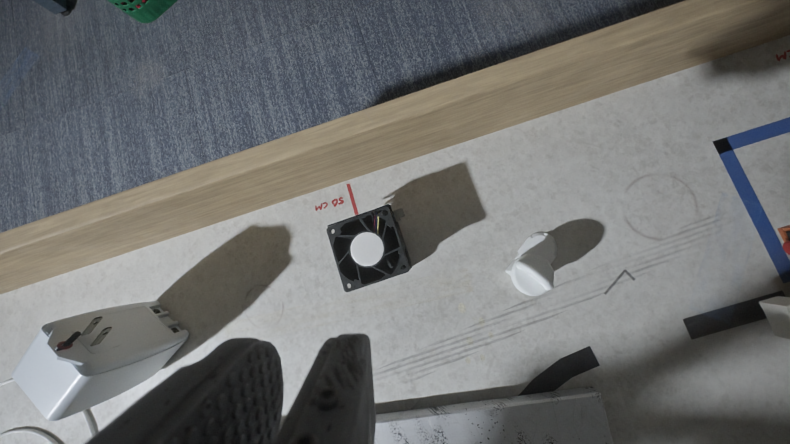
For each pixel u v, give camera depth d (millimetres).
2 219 937
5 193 949
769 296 257
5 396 309
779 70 281
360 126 211
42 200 933
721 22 214
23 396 307
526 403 250
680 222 272
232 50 941
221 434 61
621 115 289
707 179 274
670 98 287
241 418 68
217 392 60
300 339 289
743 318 257
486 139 298
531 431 246
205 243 311
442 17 890
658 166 280
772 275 259
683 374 255
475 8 884
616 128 288
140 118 939
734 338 255
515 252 281
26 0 1045
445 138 274
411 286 286
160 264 313
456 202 293
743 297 259
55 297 319
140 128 935
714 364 254
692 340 258
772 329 237
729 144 276
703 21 204
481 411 252
